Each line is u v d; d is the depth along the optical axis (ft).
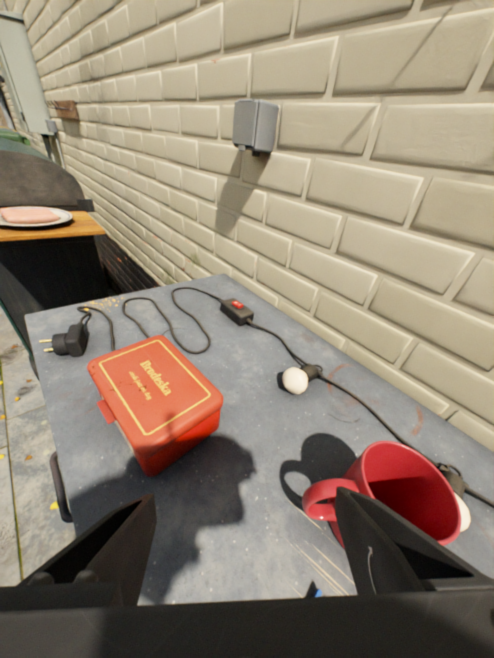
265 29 1.390
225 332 1.670
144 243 3.989
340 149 1.294
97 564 0.201
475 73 0.879
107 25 2.710
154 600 0.666
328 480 0.720
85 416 1.060
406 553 0.261
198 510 0.842
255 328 1.754
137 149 3.104
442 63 0.926
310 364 1.428
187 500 0.861
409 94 1.028
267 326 1.793
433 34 0.920
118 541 0.233
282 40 1.348
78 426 1.022
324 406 1.271
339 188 1.360
